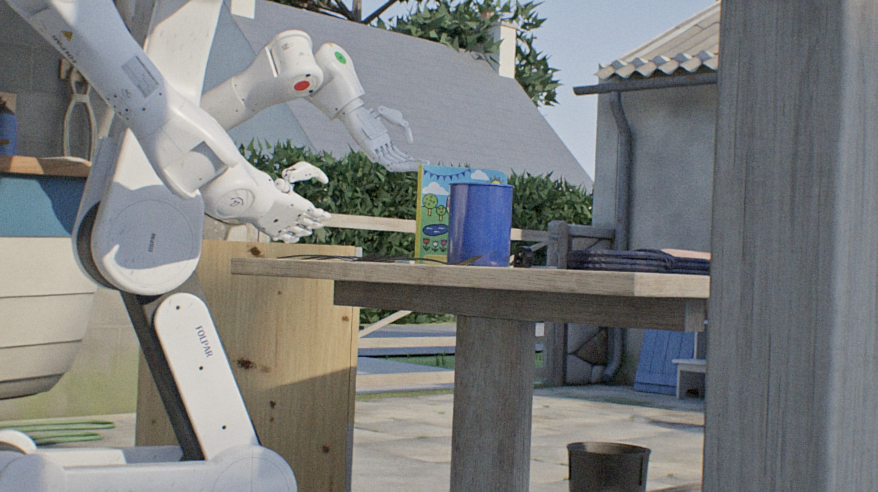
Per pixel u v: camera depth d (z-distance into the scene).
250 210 1.742
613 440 5.693
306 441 2.989
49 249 2.382
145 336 1.899
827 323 0.986
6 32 5.440
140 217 1.807
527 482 1.959
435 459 4.896
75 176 2.397
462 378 2.020
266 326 2.974
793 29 1.018
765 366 1.023
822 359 0.988
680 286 1.623
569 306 1.867
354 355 3.013
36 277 2.367
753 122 1.040
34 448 1.943
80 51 1.545
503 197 1.904
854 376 1.006
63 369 2.544
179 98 1.624
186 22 1.866
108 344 5.835
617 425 6.276
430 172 2.036
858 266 1.008
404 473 4.531
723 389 1.049
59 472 1.729
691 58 8.292
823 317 0.989
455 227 1.908
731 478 1.040
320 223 1.951
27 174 2.310
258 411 2.969
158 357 1.877
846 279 0.993
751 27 1.045
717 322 1.056
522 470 1.949
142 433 2.920
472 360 2.006
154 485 1.818
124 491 1.797
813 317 0.995
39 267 2.368
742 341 1.039
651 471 4.824
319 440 2.995
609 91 8.525
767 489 1.017
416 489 4.212
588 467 3.402
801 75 1.011
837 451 0.987
